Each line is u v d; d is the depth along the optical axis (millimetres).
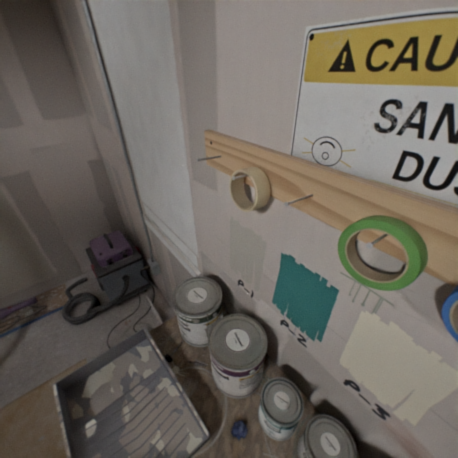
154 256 1774
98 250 1847
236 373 640
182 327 837
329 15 312
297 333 650
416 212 301
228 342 688
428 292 344
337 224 399
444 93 255
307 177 411
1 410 1465
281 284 619
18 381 1597
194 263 1103
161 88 733
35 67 1518
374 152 328
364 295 431
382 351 444
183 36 562
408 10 254
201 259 1019
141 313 1997
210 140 600
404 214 313
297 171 423
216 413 710
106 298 2131
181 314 779
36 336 1853
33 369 1656
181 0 523
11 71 1465
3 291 2002
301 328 622
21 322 1956
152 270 1760
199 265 1065
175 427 646
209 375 795
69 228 2084
